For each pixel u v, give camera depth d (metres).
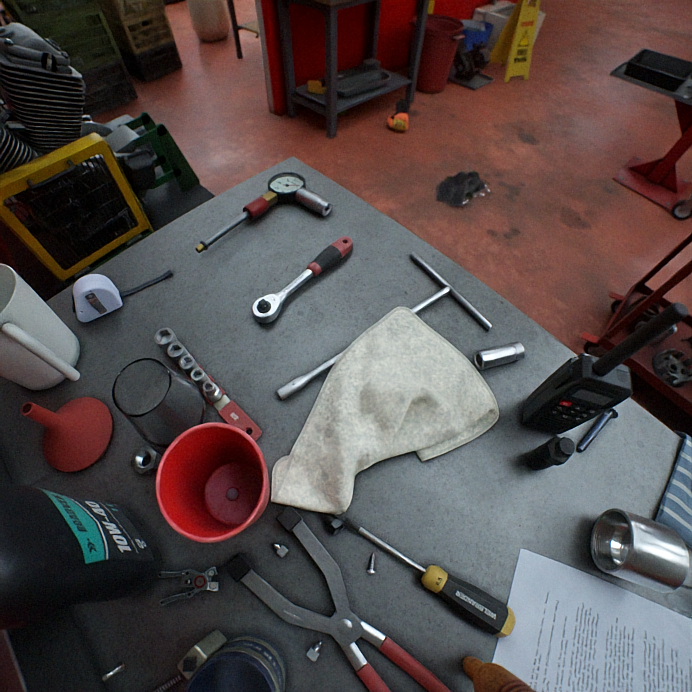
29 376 0.411
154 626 0.325
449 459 0.418
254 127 2.324
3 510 0.205
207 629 0.326
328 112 2.098
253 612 0.336
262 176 0.675
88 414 0.409
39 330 0.393
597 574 0.351
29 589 0.192
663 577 0.300
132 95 2.563
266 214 0.619
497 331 0.506
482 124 2.406
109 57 2.291
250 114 2.420
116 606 0.333
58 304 0.524
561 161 2.211
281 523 0.356
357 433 0.405
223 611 0.335
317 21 2.063
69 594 0.222
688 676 0.306
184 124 2.369
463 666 0.308
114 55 2.303
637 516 0.332
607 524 0.364
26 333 0.344
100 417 0.418
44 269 1.007
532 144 2.300
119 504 0.384
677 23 3.813
